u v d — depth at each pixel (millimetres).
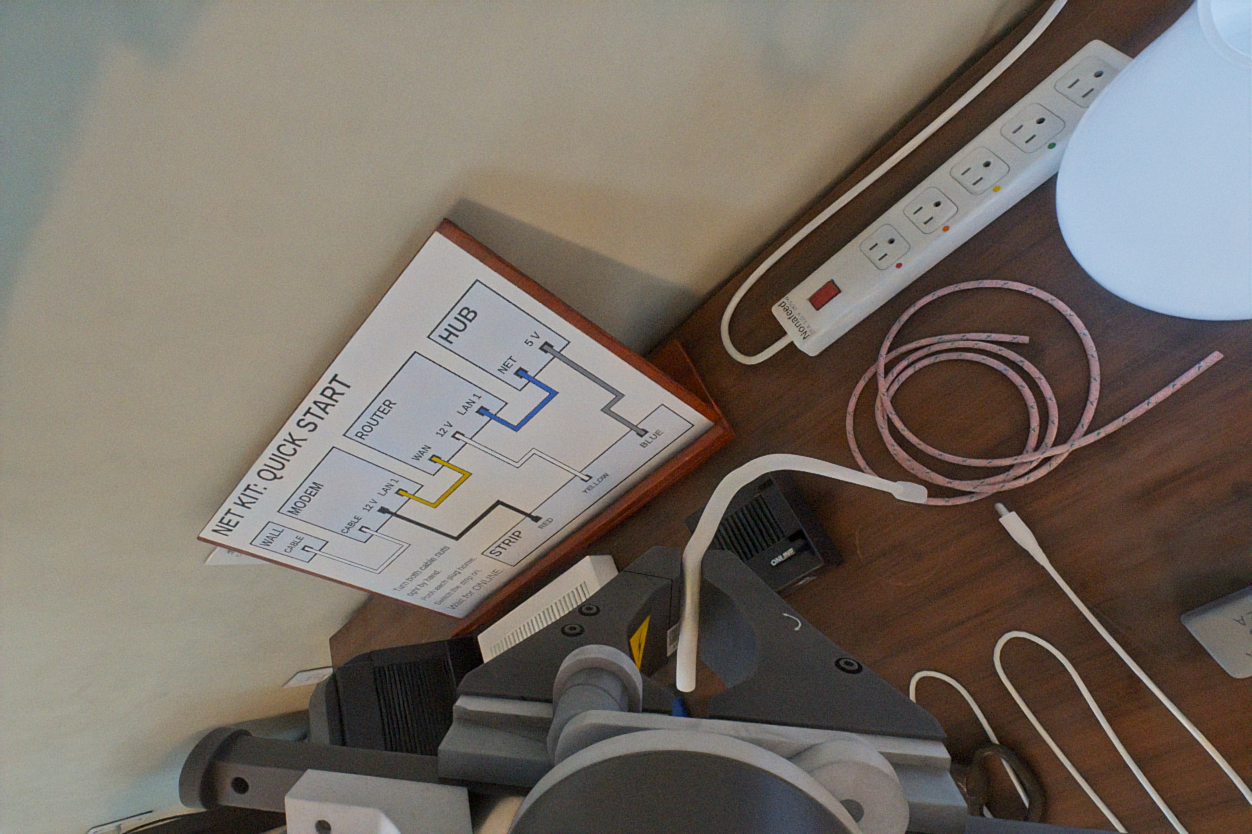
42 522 519
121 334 405
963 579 415
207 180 347
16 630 632
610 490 600
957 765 383
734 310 578
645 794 72
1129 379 379
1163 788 334
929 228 443
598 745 83
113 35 280
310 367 494
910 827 93
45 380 410
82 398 433
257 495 546
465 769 101
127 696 870
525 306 447
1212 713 328
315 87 330
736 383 561
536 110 390
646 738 81
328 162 366
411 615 810
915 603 430
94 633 697
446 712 634
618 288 563
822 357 512
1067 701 367
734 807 70
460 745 102
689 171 482
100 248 355
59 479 487
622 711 98
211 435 513
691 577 175
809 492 496
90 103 297
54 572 580
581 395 512
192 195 351
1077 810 355
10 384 403
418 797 97
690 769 75
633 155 448
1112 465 376
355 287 447
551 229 475
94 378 424
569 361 486
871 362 485
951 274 459
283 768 103
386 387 482
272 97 326
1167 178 271
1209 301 303
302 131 346
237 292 413
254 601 785
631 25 370
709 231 548
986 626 401
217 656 879
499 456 549
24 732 835
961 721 399
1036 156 408
